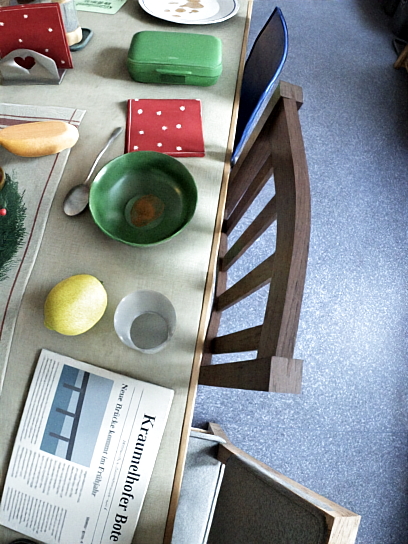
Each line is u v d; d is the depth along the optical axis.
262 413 1.174
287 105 0.424
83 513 0.399
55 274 0.508
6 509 0.385
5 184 0.486
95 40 0.677
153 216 0.544
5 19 0.498
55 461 0.418
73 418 0.441
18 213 0.530
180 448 0.450
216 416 1.157
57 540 0.381
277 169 0.458
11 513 0.384
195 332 0.502
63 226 0.532
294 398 1.199
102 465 0.425
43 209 0.535
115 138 0.592
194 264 0.534
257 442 1.140
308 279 1.345
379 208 1.490
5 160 0.558
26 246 0.514
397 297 1.362
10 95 0.609
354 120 1.652
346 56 1.841
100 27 0.695
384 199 1.510
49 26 0.527
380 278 1.380
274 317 0.365
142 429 0.446
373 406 1.211
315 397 1.206
